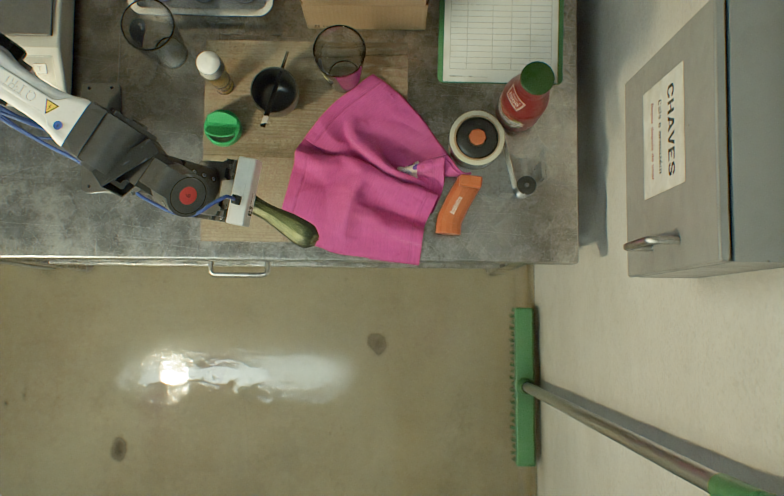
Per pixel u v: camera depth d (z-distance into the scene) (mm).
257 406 2338
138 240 1482
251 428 2332
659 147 951
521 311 2172
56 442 2329
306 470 2320
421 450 2325
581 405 1712
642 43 1324
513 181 1459
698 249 829
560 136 1501
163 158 1028
